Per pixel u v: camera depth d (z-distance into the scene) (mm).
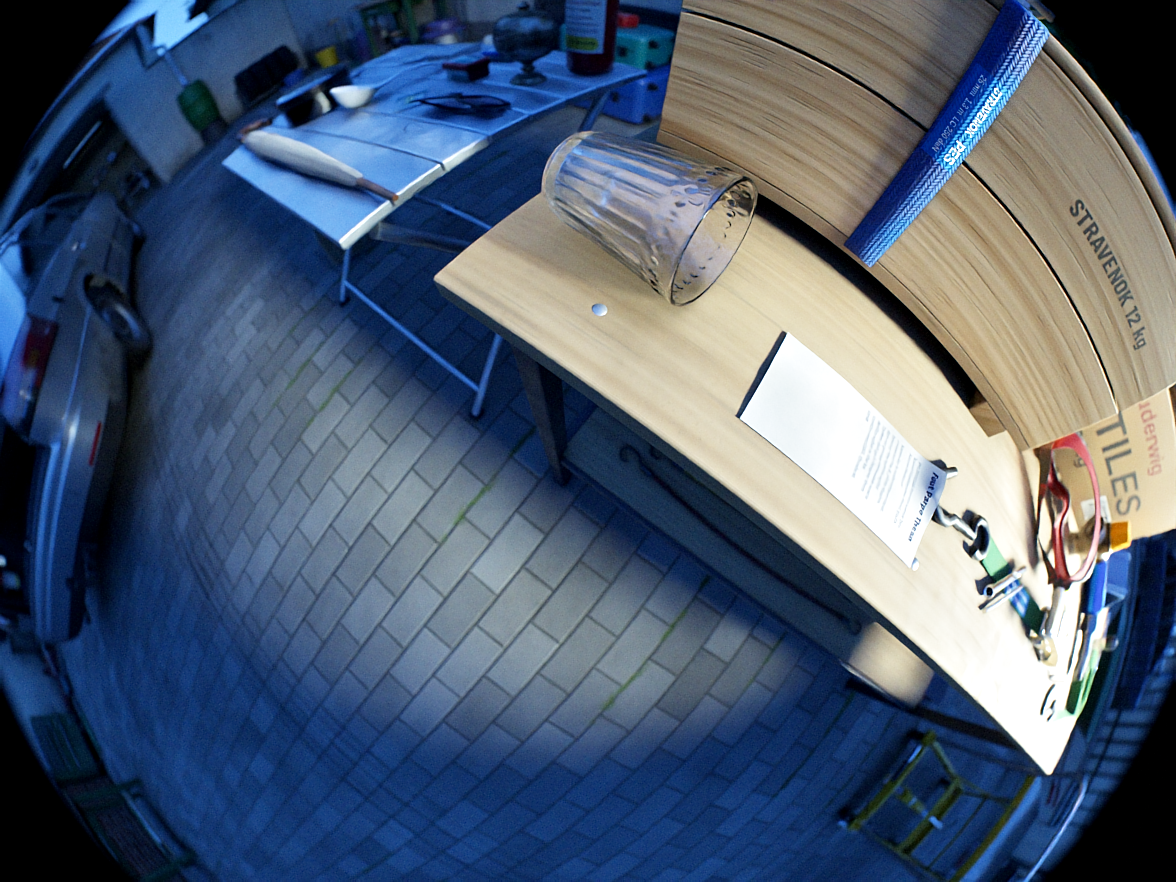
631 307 195
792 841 603
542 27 279
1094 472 106
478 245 206
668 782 712
